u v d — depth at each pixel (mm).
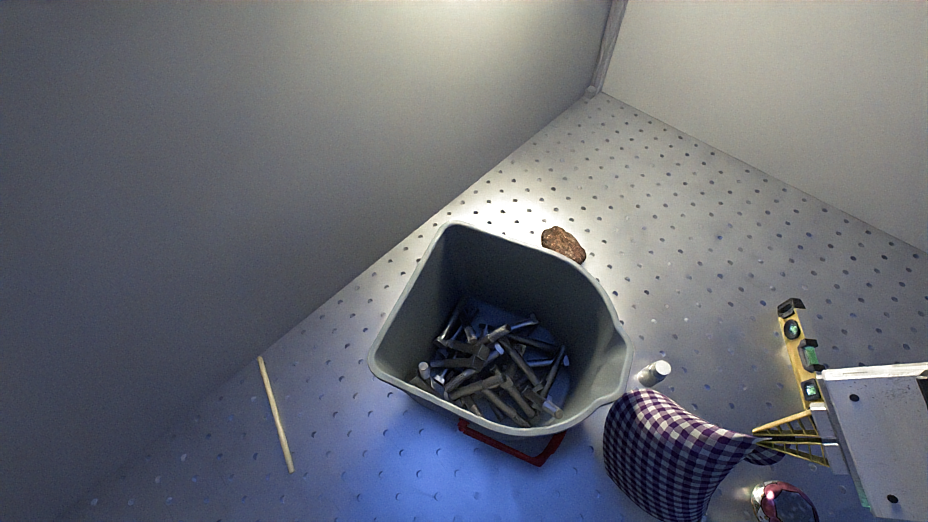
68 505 699
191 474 724
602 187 1039
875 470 313
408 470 711
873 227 937
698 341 812
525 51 871
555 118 1188
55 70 361
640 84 1134
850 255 901
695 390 762
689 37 965
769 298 855
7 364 484
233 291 677
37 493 634
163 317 606
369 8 546
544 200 1024
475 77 801
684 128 1123
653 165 1075
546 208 1010
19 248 422
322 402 781
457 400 739
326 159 651
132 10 374
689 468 466
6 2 318
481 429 642
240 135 522
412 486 698
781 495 633
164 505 699
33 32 338
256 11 449
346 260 858
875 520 644
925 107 749
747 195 1004
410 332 657
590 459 708
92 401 605
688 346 807
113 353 581
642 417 529
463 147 923
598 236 958
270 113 534
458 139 889
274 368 821
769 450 397
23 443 563
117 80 397
